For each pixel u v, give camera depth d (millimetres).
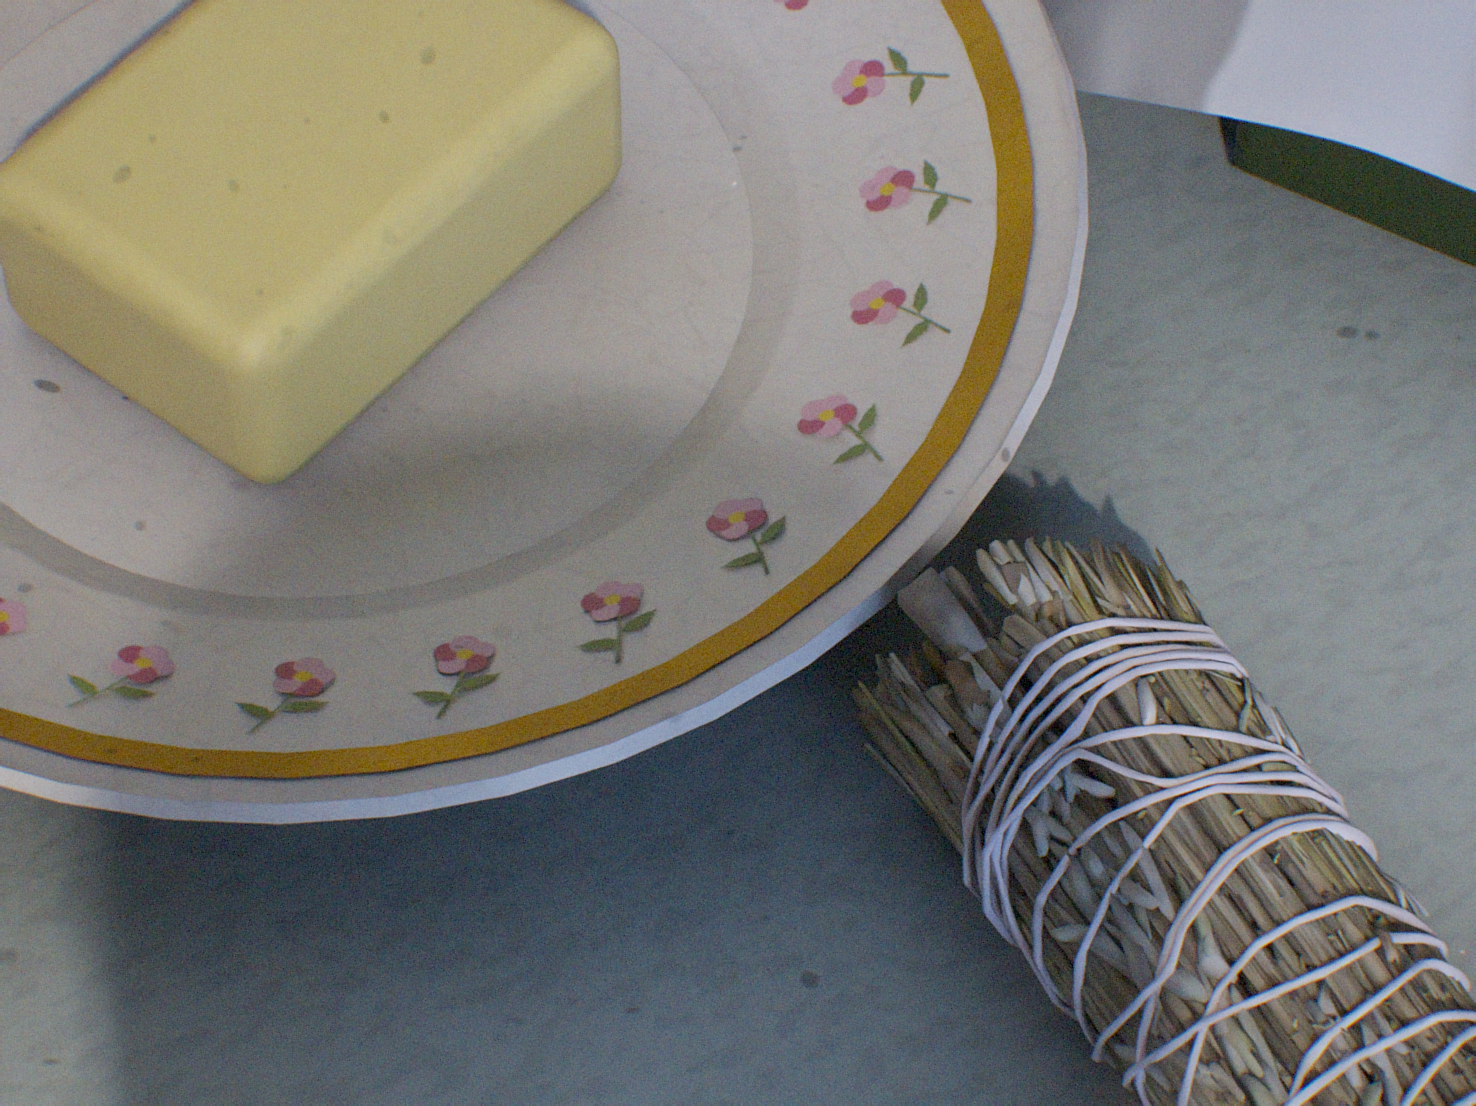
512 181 362
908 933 340
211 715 337
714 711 332
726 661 337
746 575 345
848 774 349
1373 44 367
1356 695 355
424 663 342
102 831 345
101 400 367
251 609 351
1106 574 333
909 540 344
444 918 340
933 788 332
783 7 389
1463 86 365
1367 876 322
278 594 354
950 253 367
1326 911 314
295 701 338
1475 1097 304
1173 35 377
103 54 393
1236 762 322
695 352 371
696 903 341
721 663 337
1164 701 325
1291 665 356
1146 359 377
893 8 386
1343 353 378
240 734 335
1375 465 370
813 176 379
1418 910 323
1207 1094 310
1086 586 331
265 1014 334
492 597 349
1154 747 323
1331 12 370
